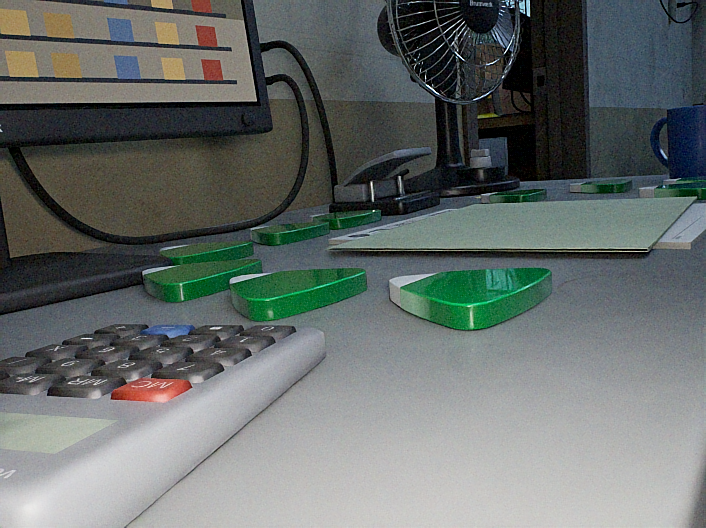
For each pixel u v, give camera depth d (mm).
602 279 345
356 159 1135
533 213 609
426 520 138
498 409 191
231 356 204
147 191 776
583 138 2265
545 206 660
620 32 2693
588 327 263
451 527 134
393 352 253
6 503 120
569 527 131
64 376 196
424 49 930
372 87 1172
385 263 451
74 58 474
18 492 122
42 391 188
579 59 2226
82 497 130
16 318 376
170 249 538
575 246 413
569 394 197
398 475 158
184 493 158
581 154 2279
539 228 507
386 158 762
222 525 142
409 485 152
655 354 225
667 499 139
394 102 1235
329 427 189
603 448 162
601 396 194
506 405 193
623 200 652
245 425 195
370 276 409
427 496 147
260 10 929
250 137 918
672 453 157
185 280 386
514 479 151
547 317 282
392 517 140
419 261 447
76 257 525
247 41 582
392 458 166
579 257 411
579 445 165
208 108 553
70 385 183
